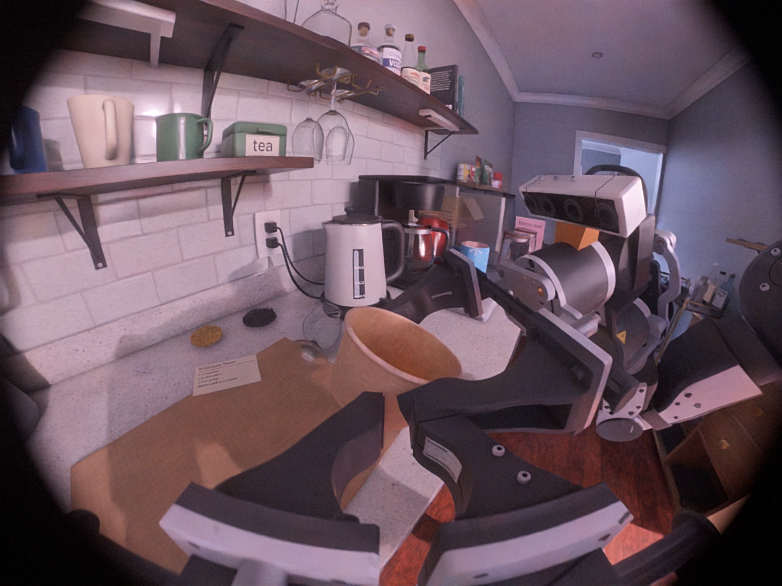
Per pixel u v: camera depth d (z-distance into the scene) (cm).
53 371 17.2
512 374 8.3
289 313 54.7
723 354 9.2
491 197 86.6
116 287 27.4
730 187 71.6
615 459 76.6
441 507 71.9
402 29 70.2
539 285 11.5
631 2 56.7
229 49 25.4
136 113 23.1
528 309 12.7
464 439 6.6
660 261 163.8
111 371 24.4
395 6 62.4
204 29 19.0
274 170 39.9
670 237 11.1
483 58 142.4
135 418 19.2
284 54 31.9
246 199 49.1
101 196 22.4
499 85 186.0
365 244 51.2
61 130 14.4
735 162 65.9
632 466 69.6
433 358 15.7
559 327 8.2
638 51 88.0
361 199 70.5
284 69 38.1
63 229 18.1
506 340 48.5
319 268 72.9
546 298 11.2
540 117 233.4
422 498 18.9
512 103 240.1
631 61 100.8
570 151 226.1
